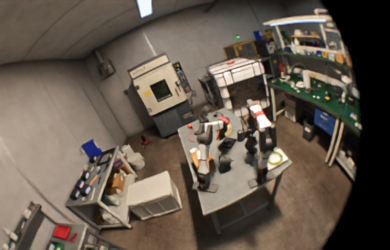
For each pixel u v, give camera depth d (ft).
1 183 2.344
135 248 4.172
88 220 5.247
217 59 11.754
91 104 11.003
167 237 4.217
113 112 14.357
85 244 2.856
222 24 10.104
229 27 10.132
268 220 2.561
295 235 1.221
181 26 10.666
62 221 4.092
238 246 2.501
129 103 13.938
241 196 2.193
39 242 2.441
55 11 3.242
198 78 12.685
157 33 11.092
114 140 12.382
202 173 2.833
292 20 1.935
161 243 4.048
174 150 9.441
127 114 14.406
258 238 2.272
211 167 3.274
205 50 11.497
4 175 2.615
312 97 2.462
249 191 2.162
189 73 12.542
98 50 11.307
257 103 1.986
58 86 7.571
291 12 5.906
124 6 6.037
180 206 5.238
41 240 2.584
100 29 7.782
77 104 9.092
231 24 9.940
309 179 2.233
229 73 6.142
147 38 11.320
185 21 10.401
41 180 4.248
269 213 2.749
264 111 6.268
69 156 6.566
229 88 6.331
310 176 2.265
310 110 3.850
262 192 3.652
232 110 6.955
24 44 3.623
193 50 11.598
